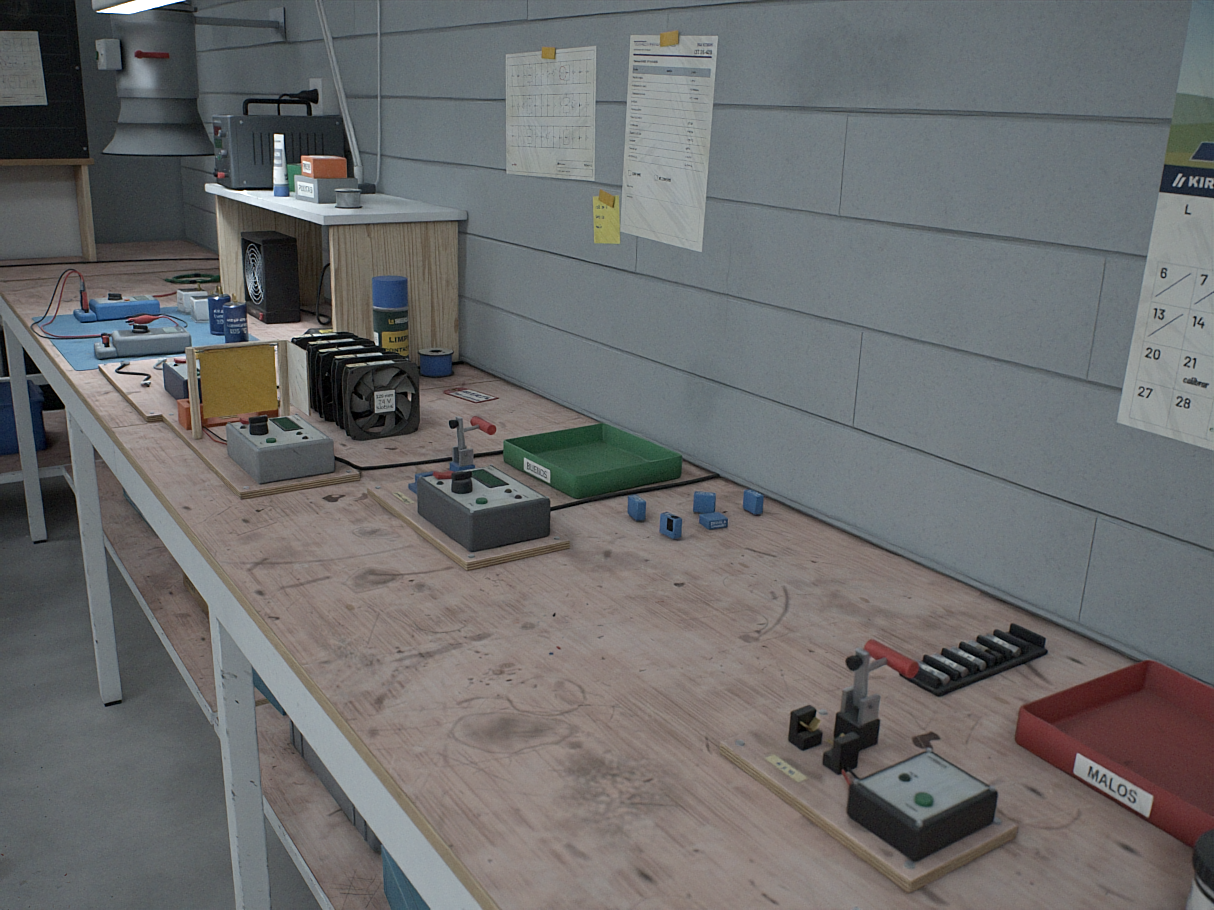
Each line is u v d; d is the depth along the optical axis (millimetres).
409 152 2398
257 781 1464
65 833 2017
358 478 1573
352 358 1780
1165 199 1033
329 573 1267
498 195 2097
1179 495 1065
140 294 2967
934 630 1172
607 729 968
